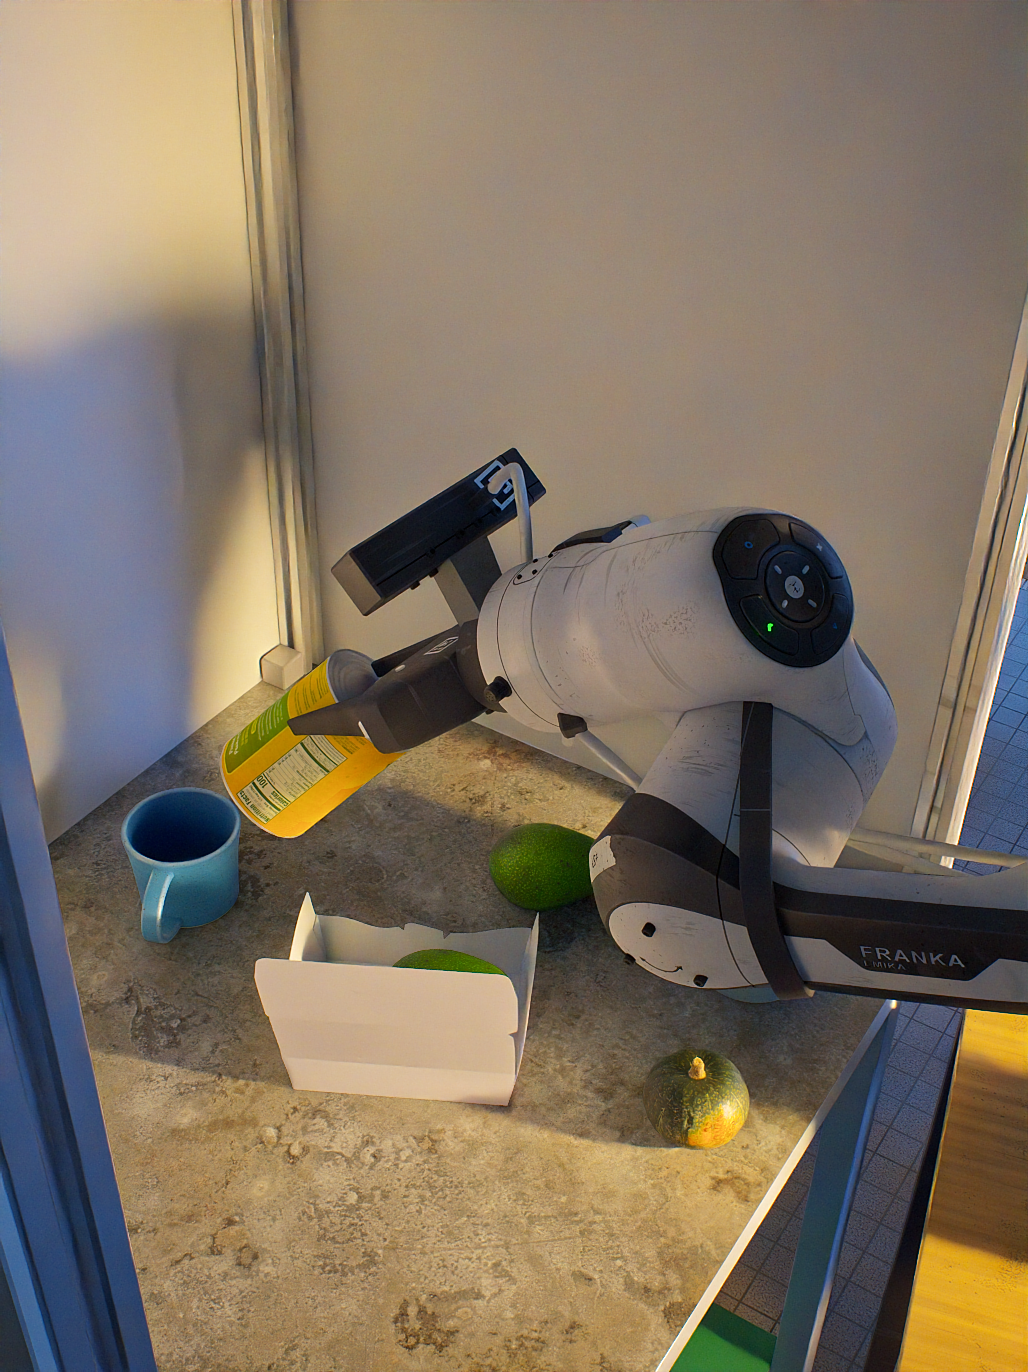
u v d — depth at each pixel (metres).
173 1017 1.212
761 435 1.179
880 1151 2.185
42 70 1.076
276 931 1.285
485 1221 1.076
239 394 1.373
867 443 1.135
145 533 1.330
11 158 1.080
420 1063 1.116
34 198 1.109
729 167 1.087
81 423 1.223
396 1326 1.013
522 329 1.248
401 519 0.823
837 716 0.736
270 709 1.021
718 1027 1.215
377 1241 1.062
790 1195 2.126
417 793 1.421
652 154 1.113
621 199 1.144
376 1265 1.048
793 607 0.696
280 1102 1.151
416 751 1.467
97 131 1.137
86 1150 0.376
